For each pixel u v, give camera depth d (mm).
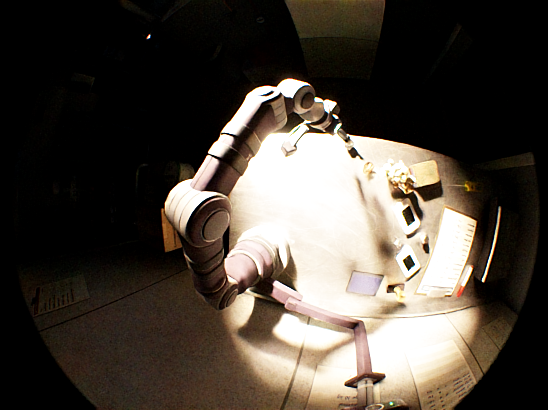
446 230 290
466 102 347
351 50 614
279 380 187
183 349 221
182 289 451
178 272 554
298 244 464
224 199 139
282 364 230
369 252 394
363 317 368
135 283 391
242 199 513
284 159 455
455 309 225
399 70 774
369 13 232
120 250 582
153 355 170
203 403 105
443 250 295
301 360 240
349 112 1090
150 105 1761
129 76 975
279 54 1090
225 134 135
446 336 158
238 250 357
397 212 347
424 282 323
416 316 303
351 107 1076
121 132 1485
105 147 1287
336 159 405
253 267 329
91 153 1074
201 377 164
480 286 195
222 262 196
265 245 389
